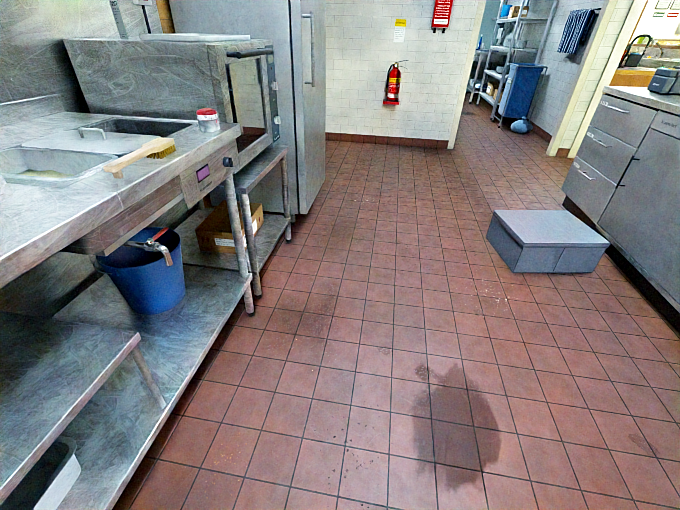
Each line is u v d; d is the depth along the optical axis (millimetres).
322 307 1682
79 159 830
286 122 1926
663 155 1725
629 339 1552
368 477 1047
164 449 1102
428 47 3489
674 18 7010
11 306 1132
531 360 1438
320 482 1033
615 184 2062
